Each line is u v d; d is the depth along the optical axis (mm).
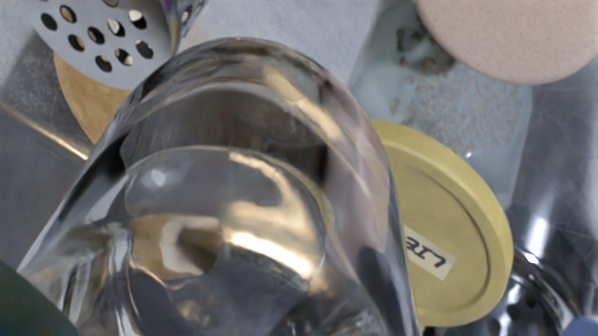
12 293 59
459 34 414
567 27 391
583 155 548
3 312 57
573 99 527
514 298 582
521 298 583
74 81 638
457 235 491
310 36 575
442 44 422
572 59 400
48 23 456
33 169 729
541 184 573
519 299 583
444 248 500
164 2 411
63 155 738
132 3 416
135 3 415
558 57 401
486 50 414
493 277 496
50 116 726
